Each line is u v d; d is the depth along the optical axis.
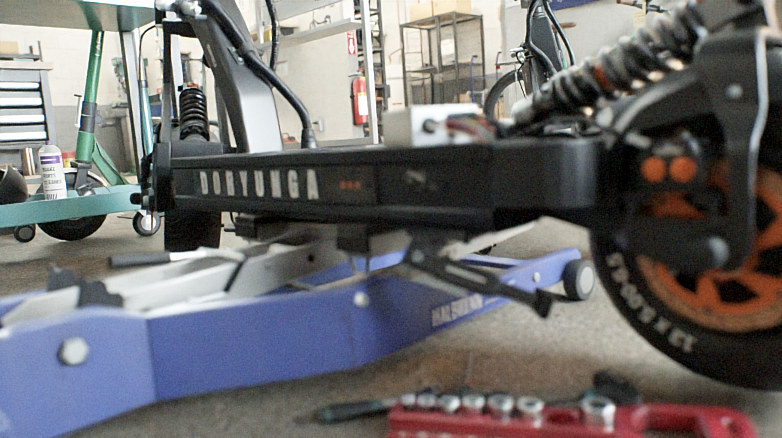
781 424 0.566
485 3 8.046
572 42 4.484
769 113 0.527
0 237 2.406
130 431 0.644
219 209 1.017
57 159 1.897
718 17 0.581
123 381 0.604
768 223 0.549
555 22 2.046
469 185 0.626
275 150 1.227
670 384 0.667
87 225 2.175
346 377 0.749
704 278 0.559
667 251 0.558
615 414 0.560
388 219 0.717
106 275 1.493
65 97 8.439
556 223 1.803
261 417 0.656
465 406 0.579
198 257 0.735
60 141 8.420
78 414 0.576
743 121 0.516
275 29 1.257
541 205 0.569
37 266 1.688
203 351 0.635
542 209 0.672
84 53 8.587
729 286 0.582
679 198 0.609
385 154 0.703
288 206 0.862
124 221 2.669
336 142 3.025
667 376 0.688
